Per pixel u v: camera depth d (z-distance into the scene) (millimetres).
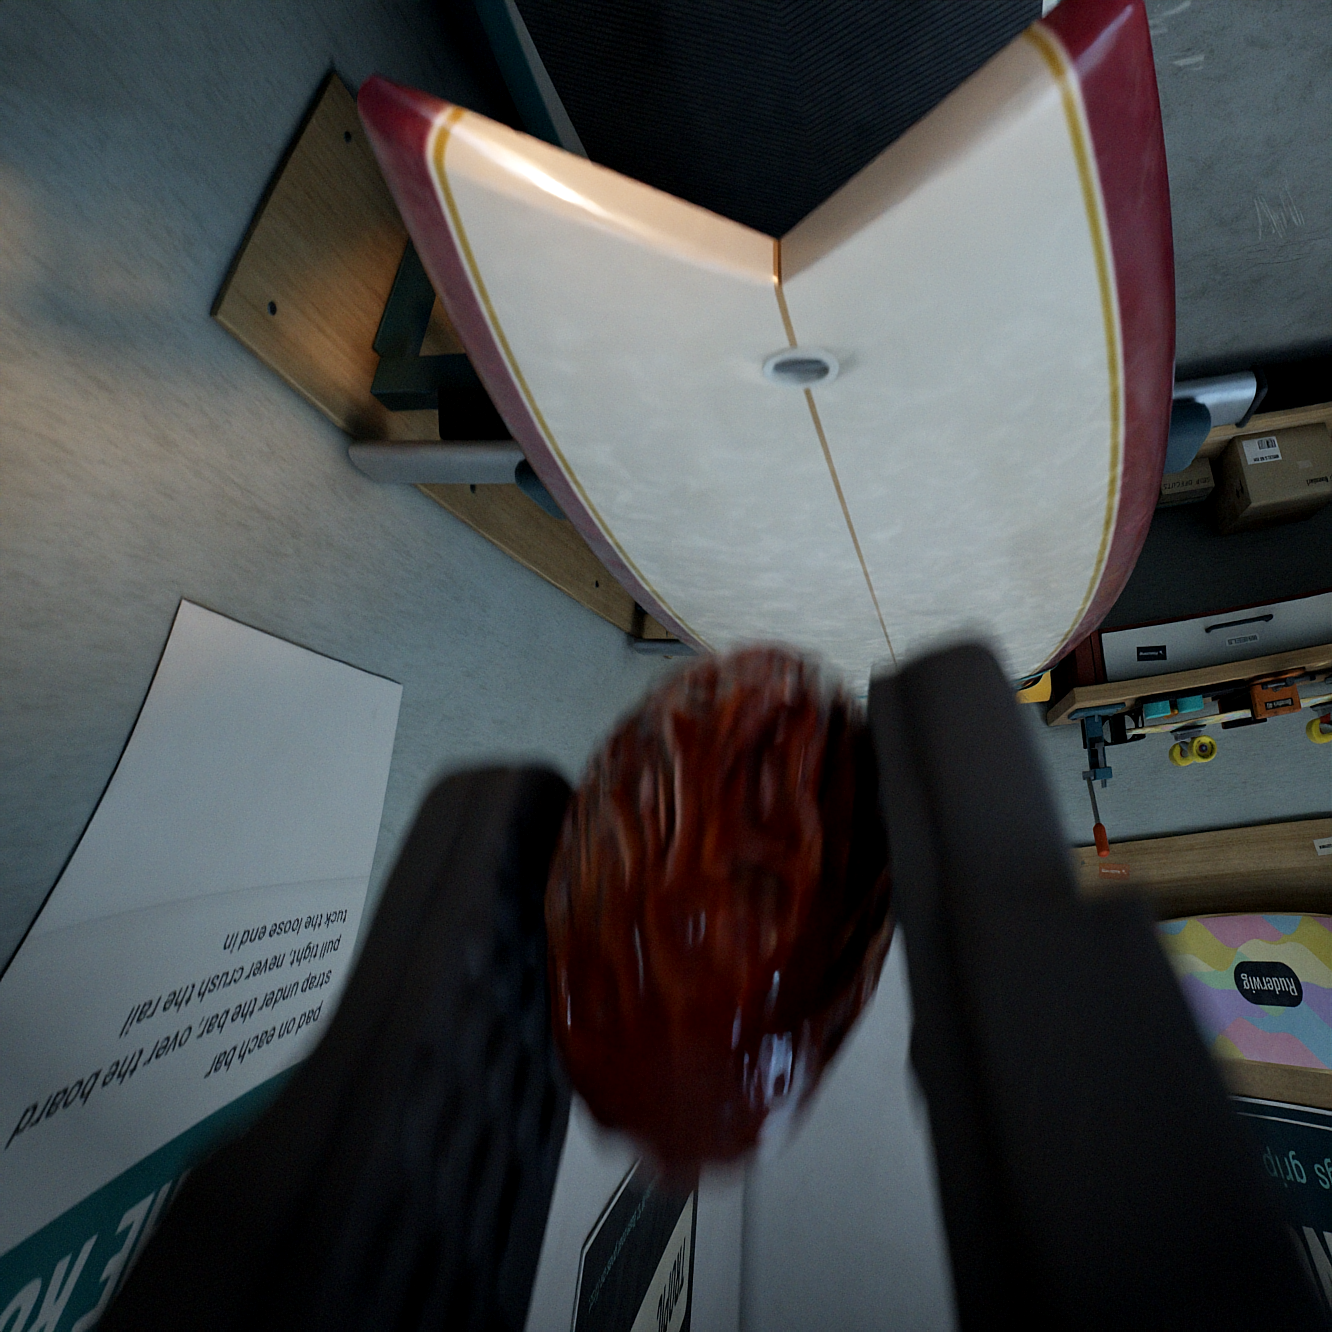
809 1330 1327
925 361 339
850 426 384
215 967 439
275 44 644
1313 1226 1294
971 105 251
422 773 692
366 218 751
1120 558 646
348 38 755
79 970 373
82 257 433
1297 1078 1388
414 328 806
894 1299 1328
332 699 594
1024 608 714
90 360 431
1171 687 1523
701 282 301
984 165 256
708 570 590
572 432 410
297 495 613
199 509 503
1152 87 244
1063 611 756
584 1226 833
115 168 465
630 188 289
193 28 544
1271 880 1580
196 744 452
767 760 52
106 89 460
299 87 676
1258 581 2068
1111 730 1832
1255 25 1270
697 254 295
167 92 516
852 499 459
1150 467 490
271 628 548
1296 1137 1347
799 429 387
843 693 65
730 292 306
